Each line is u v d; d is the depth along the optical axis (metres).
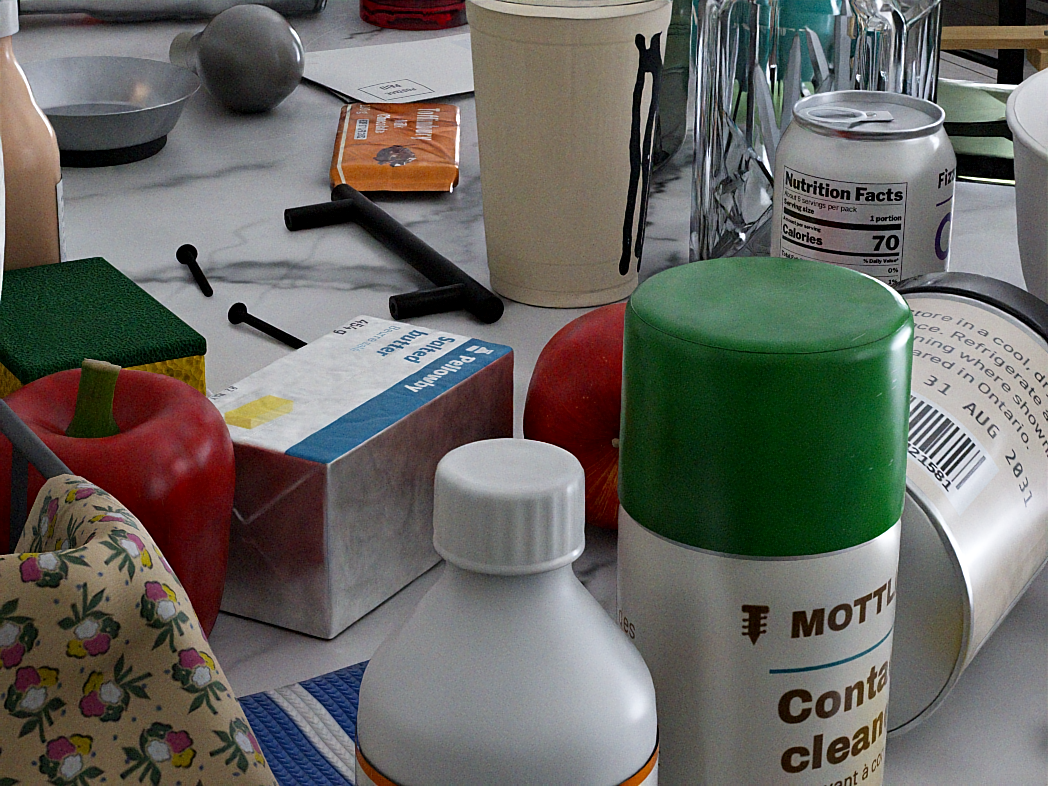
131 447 0.758
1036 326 0.825
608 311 0.903
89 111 1.355
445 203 1.255
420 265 1.151
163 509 0.760
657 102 1.109
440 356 0.893
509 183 1.104
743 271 0.603
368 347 0.900
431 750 0.539
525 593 0.543
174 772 0.596
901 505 0.594
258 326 1.086
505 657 0.540
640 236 1.128
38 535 0.649
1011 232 1.224
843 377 0.563
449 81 1.437
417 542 0.868
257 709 0.775
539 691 0.539
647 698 0.556
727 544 0.575
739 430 0.565
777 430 0.564
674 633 0.590
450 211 1.244
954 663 0.742
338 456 0.815
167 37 1.543
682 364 0.567
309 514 0.819
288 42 1.369
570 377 0.879
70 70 1.369
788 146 0.959
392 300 1.105
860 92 0.988
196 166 1.306
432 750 0.539
